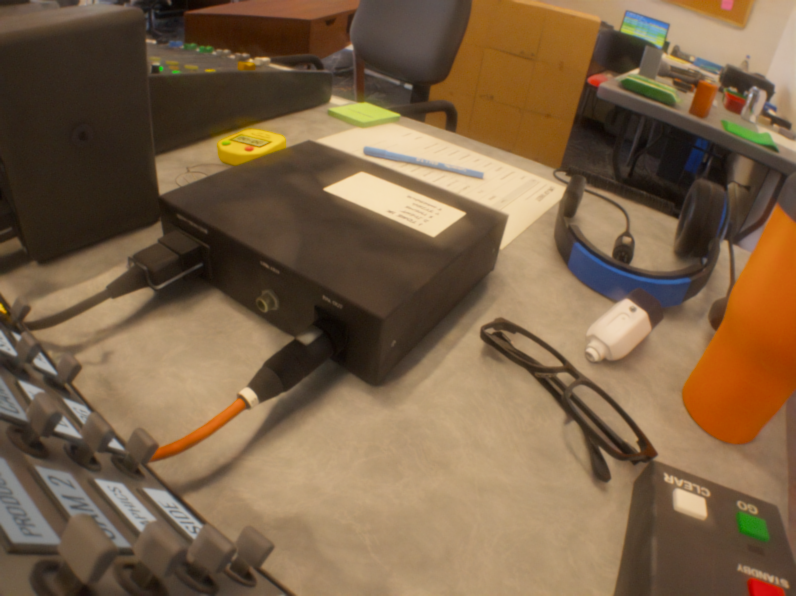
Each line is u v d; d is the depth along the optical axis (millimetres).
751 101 1442
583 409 298
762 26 2899
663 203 587
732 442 292
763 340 249
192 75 521
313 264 296
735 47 3086
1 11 923
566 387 311
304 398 288
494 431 286
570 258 434
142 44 322
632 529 225
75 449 117
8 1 960
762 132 1292
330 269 294
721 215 444
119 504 103
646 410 313
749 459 284
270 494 234
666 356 362
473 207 386
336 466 254
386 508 238
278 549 212
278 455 254
